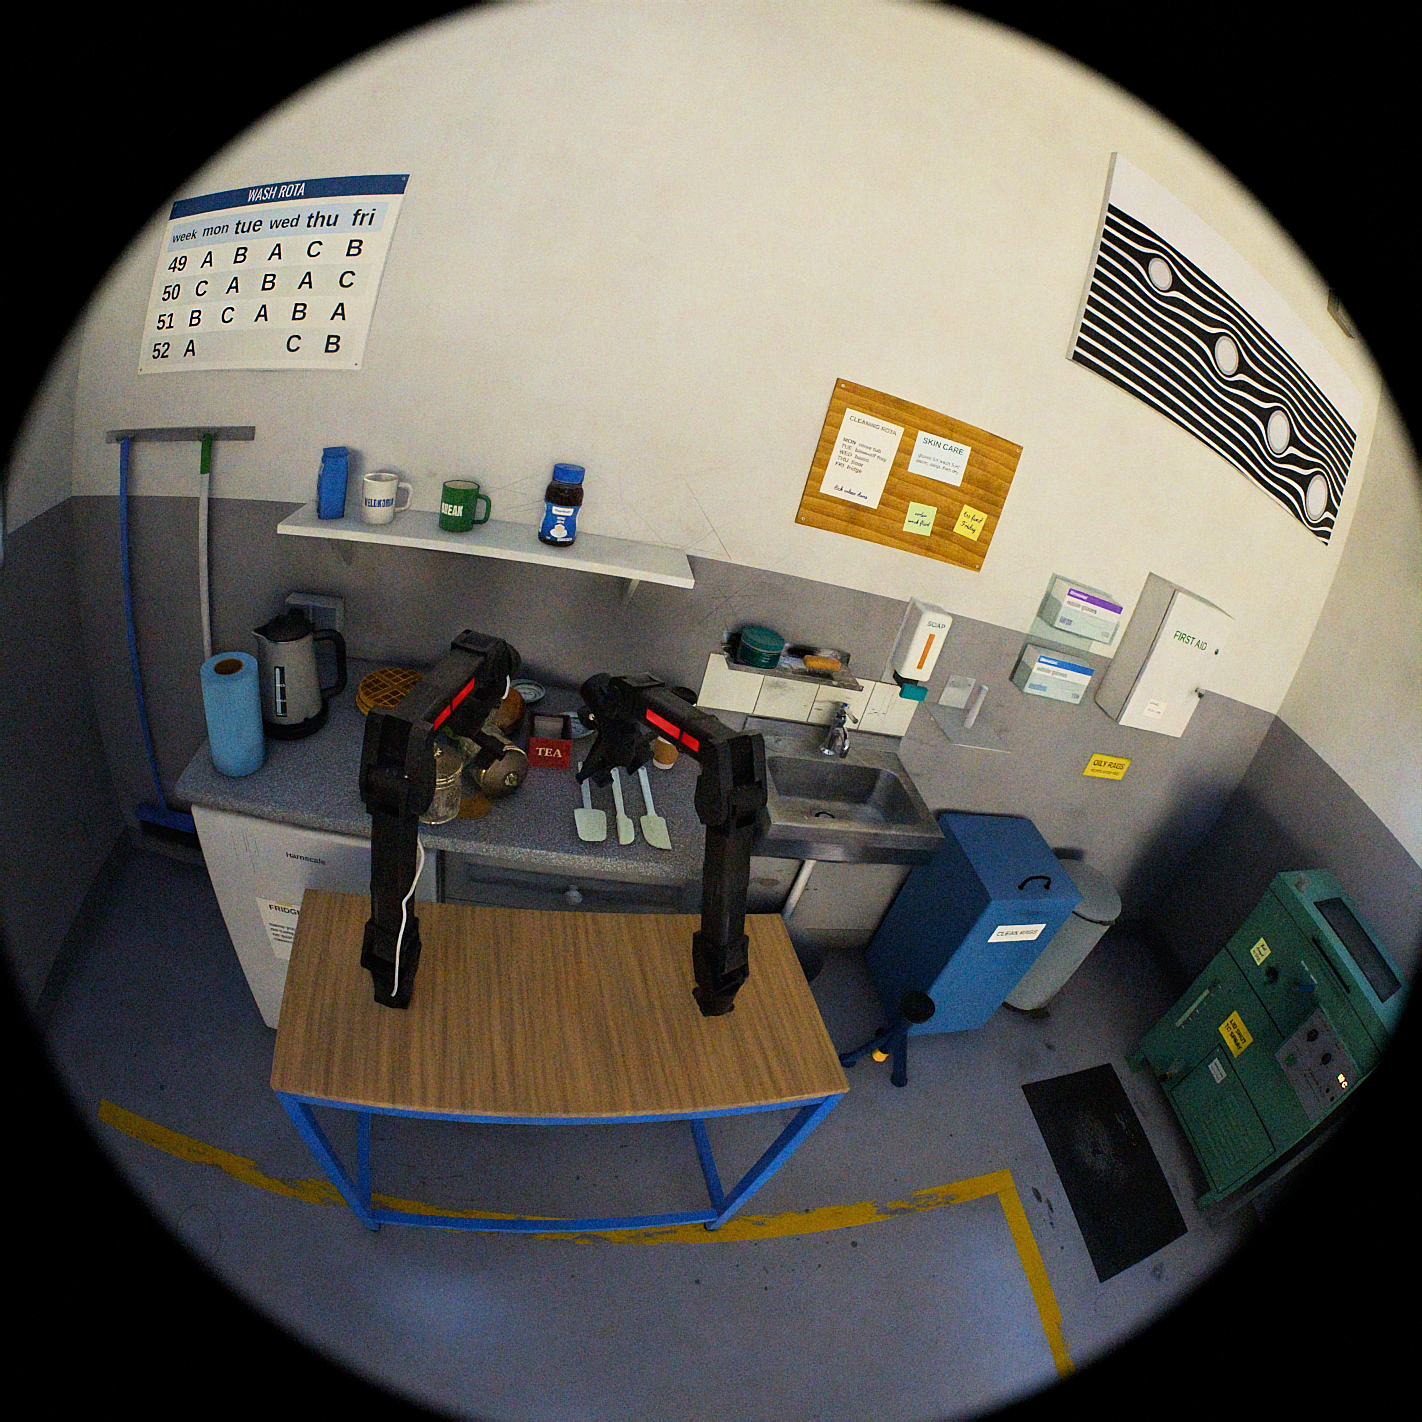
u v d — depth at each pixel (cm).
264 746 115.2
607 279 121.2
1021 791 213.7
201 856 182.0
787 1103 94.8
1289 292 123.7
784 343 133.8
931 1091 189.8
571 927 113.4
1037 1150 170.7
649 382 135.1
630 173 108.0
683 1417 85.5
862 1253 135.8
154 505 123.8
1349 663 180.2
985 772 206.4
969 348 137.4
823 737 188.0
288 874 116.7
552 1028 94.6
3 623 92.2
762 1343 108.3
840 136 106.3
